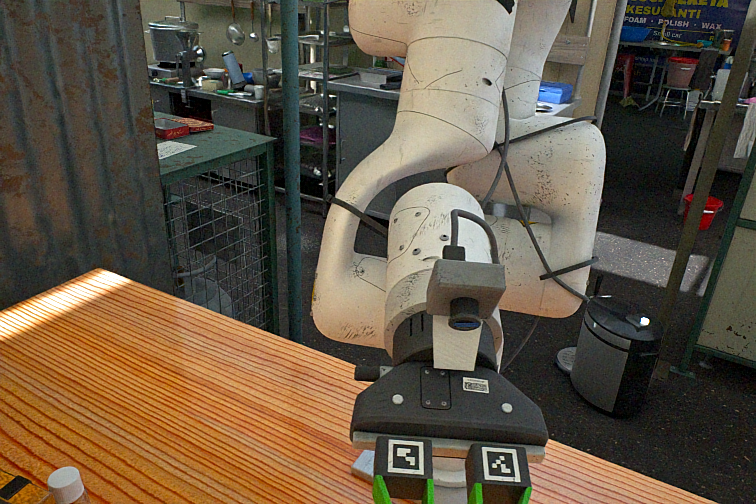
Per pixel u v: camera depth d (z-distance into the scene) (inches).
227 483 27.33
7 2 39.64
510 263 22.50
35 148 43.89
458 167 23.51
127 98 49.18
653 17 294.46
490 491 11.85
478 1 17.98
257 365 35.40
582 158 21.94
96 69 46.38
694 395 90.12
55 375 33.74
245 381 34.01
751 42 73.37
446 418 12.36
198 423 30.77
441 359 12.83
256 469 28.16
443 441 12.53
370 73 129.77
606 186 178.37
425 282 14.39
